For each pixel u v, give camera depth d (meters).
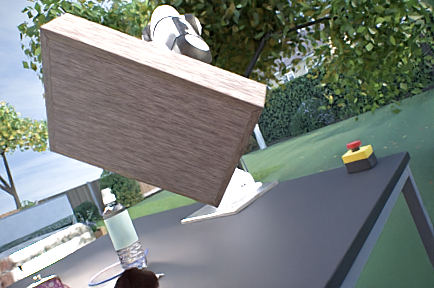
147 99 0.376
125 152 0.437
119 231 0.797
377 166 0.875
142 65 0.350
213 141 0.397
